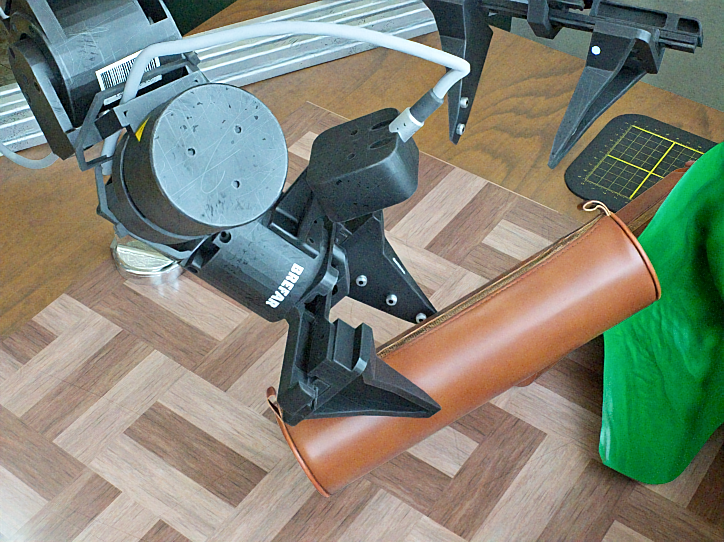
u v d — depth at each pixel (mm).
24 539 618
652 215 732
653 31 537
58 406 689
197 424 678
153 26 477
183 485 645
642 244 688
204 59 930
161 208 431
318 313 513
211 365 713
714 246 700
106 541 617
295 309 515
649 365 683
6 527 624
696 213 725
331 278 505
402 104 928
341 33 439
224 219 429
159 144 417
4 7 493
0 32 2387
